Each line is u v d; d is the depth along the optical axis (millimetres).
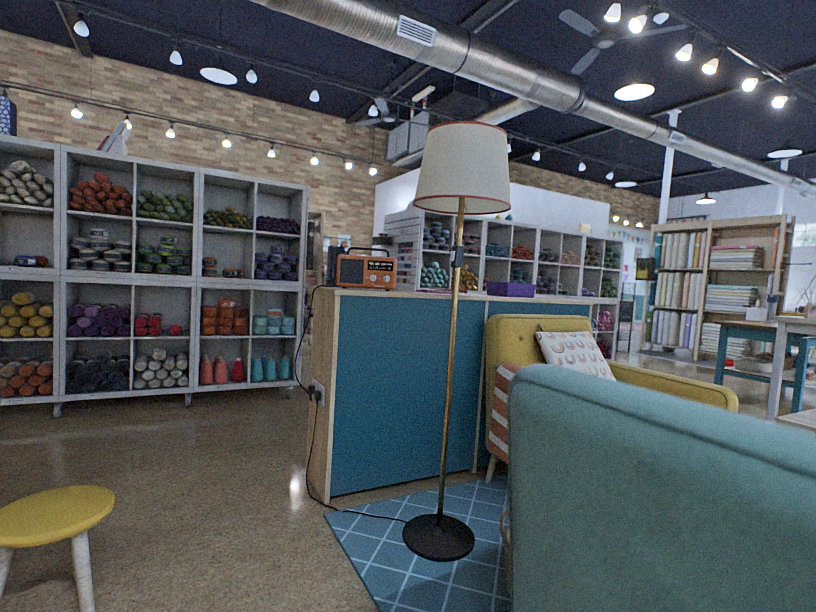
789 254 5811
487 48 4639
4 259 2724
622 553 593
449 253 4010
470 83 6895
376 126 9125
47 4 5533
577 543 660
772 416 2591
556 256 4712
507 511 1433
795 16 4849
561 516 685
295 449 2360
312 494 1893
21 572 1332
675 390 1915
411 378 1968
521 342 2073
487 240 4697
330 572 1408
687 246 6826
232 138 7821
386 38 4196
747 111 7325
